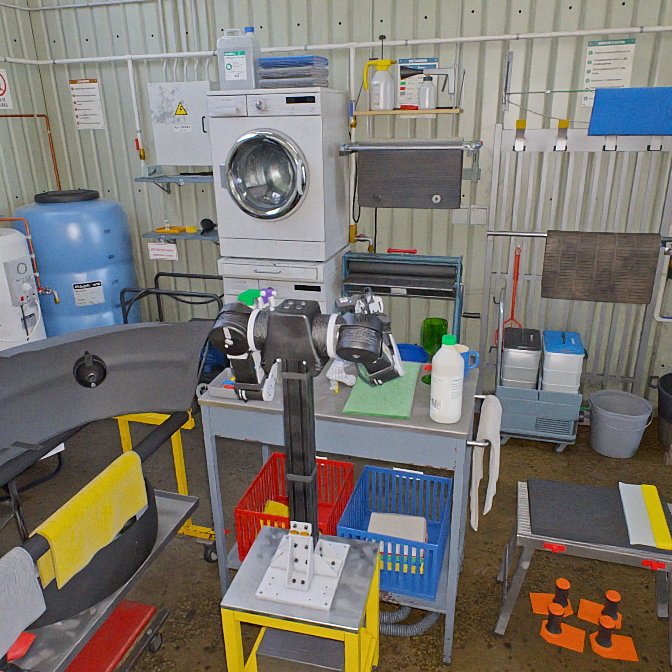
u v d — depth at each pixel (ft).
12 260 9.920
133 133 12.037
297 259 10.043
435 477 6.853
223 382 6.083
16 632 4.436
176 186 12.190
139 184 12.401
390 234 11.248
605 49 9.193
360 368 6.452
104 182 12.629
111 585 5.763
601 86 9.378
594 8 9.064
